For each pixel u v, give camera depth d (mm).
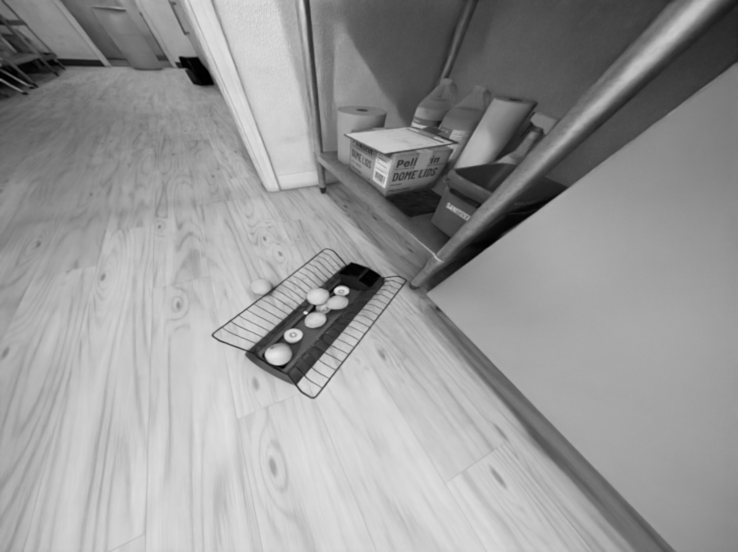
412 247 858
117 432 429
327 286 664
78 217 877
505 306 343
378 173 649
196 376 505
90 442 417
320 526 361
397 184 650
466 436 454
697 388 193
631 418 255
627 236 187
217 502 373
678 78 450
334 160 855
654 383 219
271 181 1037
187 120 1819
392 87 851
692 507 243
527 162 255
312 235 877
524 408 495
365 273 679
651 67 163
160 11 3209
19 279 661
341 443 436
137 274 697
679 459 232
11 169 1111
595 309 235
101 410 452
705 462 213
